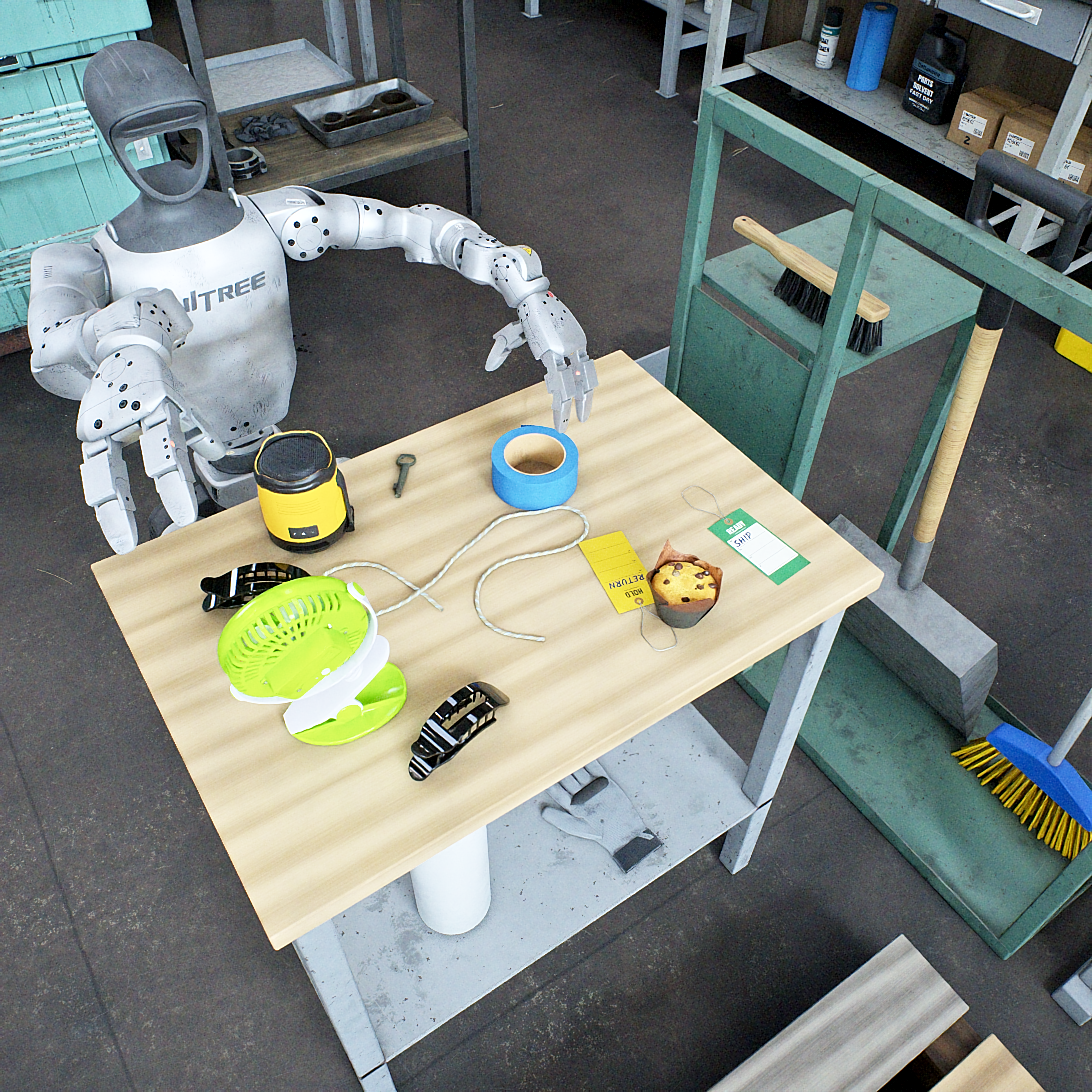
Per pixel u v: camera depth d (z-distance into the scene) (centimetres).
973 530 240.4
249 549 120.2
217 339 118.8
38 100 239.9
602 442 134.8
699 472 131.1
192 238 112.7
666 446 134.5
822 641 128.1
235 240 115.2
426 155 310.9
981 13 272.7
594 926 173.0
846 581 118.7
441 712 99.8
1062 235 110.2
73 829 183.3
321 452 114.4
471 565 119.2
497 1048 159.3
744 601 116.2
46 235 260.7
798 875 180.0
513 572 118.6
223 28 444.6
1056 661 214.1
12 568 226.0
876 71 355.5
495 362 127.4
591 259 319.9
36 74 236.3
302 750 101.6
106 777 190.6
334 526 118.2
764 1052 146.9
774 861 181.8
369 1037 124.6
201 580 111.2
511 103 397.8
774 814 188.2
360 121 313.4
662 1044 160.2
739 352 163.8
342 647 92.4
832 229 177.4
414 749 97.1
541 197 346.7
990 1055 147.3
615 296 305.8
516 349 286.3
